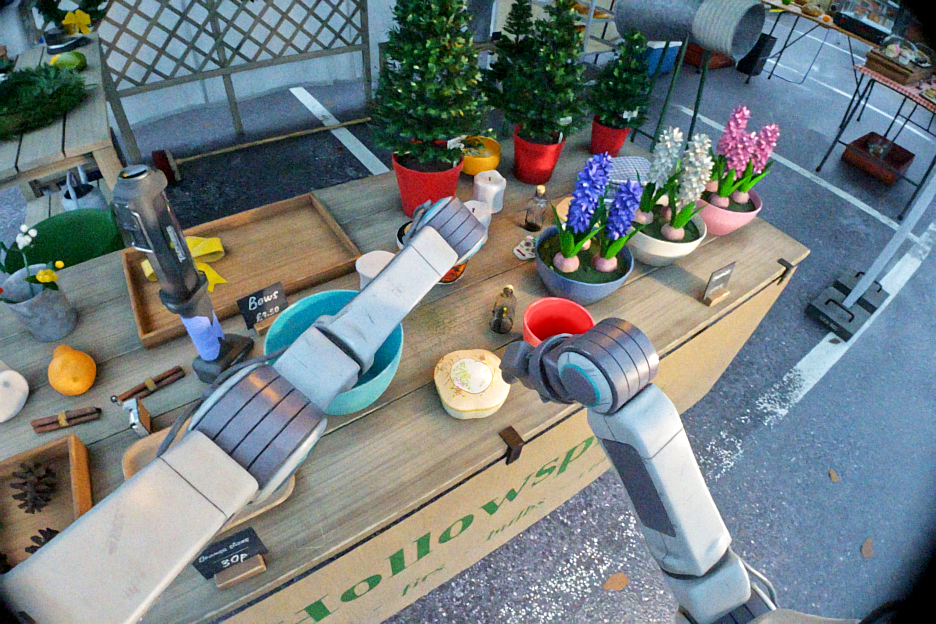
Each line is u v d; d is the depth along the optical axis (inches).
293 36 103.64
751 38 80.12
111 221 48.56
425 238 19.97
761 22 77.51
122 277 33.53
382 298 18.24
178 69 94.42
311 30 109.90
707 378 47.81
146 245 19.86
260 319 30.27
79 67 49.07
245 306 29.11
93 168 75.88
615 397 14.64
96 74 48.99
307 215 39.62
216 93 106.40
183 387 27.23
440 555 32.46
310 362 15.84
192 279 23.04
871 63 94.98
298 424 14.05
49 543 8.03
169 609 18.90
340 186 43.51
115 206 18.51
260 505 22.40
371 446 25.37
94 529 8.84
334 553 21.85
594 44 135.07
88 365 25.69
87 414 25.10
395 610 36.50
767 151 36.81
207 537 10.52
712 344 38.84
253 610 20.74
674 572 15.91
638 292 35.30
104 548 8.72
